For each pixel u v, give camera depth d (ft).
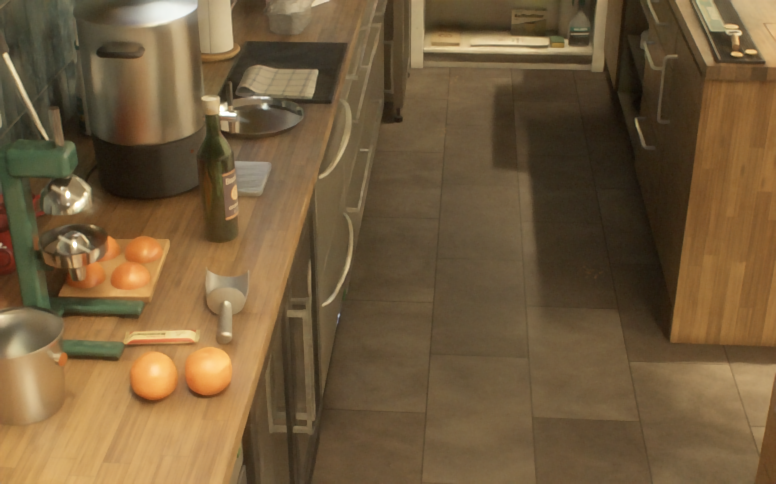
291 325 8.275
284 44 11.171
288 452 8.545
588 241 13.897
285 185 8.541
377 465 10.315
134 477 5.697
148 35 7.718
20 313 6.222
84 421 6.090
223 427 6.038
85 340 6.621
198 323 6.912
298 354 9.930
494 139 16.547
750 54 10.631
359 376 11.502
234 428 6.030
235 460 6.543
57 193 6.276
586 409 11.011
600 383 11.375
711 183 11.112
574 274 13.218
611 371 11.551
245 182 8.567
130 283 7.131
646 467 10.269
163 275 7.408
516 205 14.736
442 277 13.177
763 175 11.033
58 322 6.135
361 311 12.556
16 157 6.197
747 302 11.696
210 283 7.150
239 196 8.387
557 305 12.639
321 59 10.790
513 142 16.451
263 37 11.452
